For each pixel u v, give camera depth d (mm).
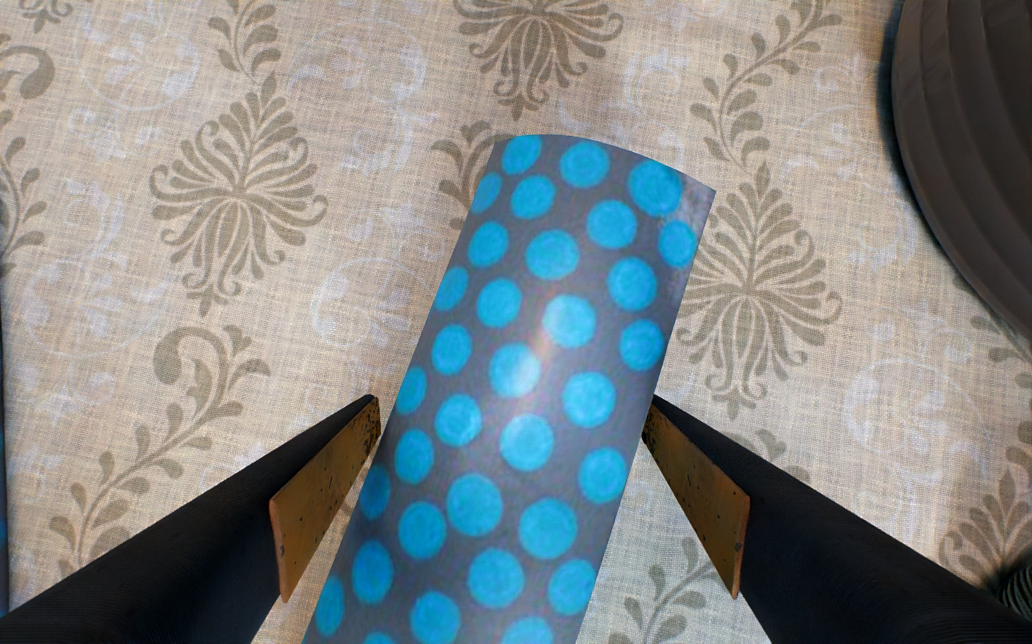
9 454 164
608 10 188
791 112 182
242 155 179
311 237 175
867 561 56
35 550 159
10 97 183
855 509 162
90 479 163
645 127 181
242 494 73
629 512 162
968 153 143
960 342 170
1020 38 122
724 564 80
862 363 169
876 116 182
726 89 184
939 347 170
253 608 68
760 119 182
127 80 184
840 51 186
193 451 164
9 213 176
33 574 158
